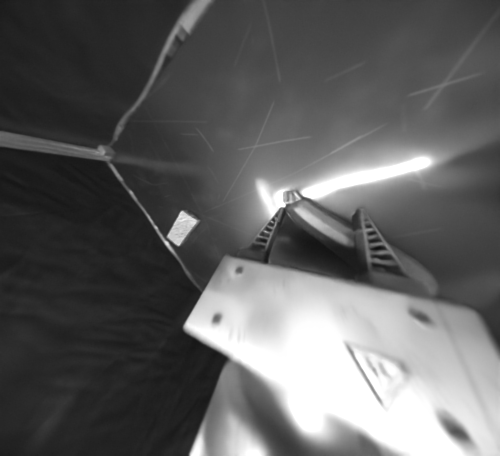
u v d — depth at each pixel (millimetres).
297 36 119
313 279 84
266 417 55
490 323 153
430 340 56
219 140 185
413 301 66
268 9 119
